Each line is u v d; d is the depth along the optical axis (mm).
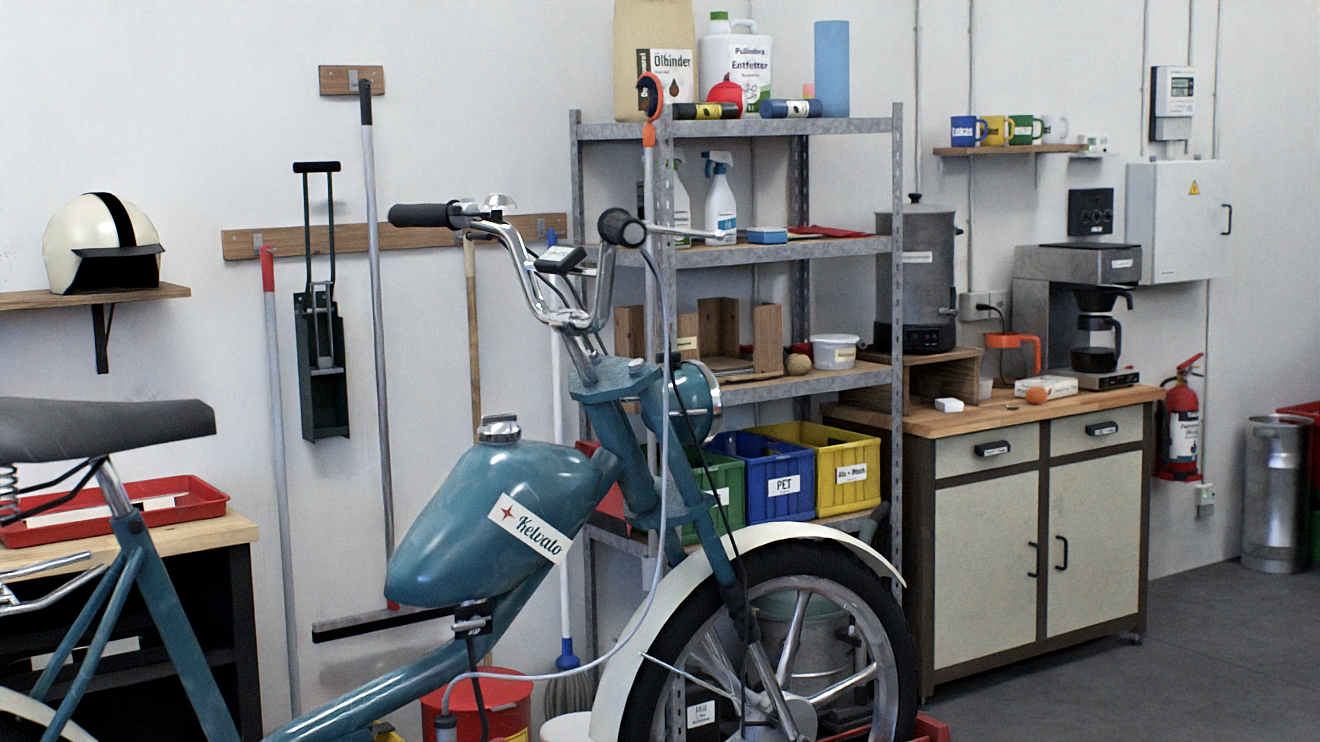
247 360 3557
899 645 2218
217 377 3522
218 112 3449
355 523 3760
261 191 3526
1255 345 5710
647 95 3832
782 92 4331
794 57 4340
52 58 3240
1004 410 4358
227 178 3479
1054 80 4939
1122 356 5294
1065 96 4977
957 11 4666
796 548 2091
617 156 4051
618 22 3807
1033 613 4524
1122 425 4646
